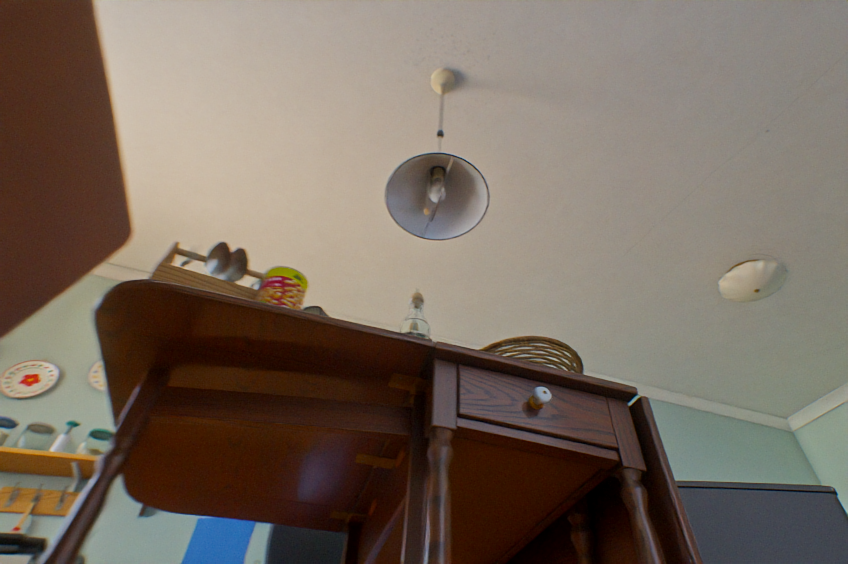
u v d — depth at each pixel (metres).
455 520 1.059
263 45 2.378
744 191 2.811
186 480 1.213
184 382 0.945
